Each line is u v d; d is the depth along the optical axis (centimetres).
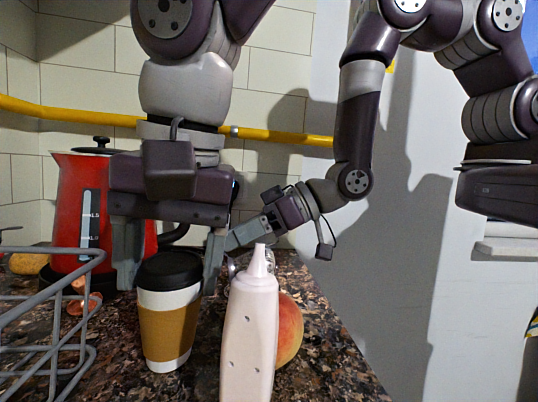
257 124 55.1
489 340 73.9
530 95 35.0
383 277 65.8
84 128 50.1
